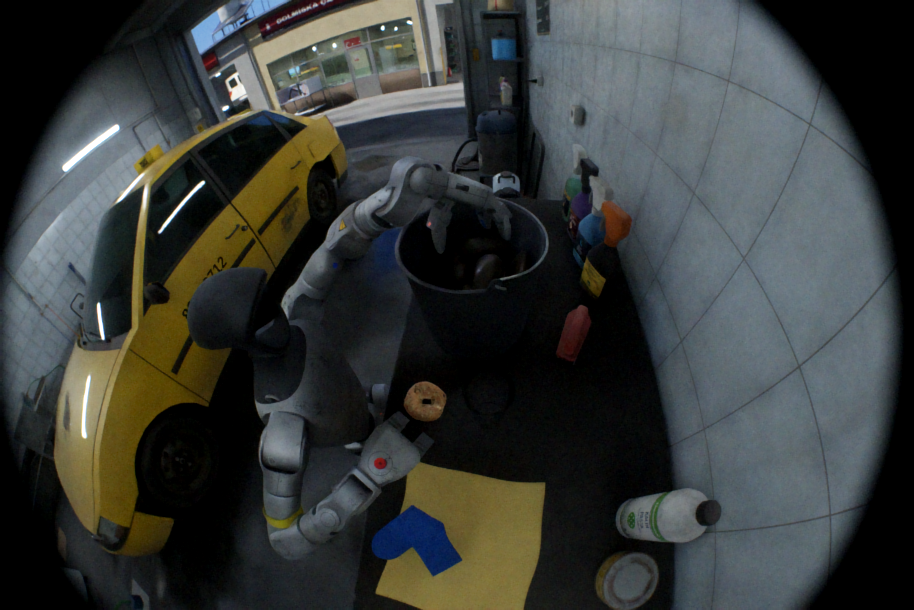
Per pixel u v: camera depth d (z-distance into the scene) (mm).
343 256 487
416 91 7366
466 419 608
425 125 4500
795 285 200
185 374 1184
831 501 91
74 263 1714
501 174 1867
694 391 449
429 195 376
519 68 2725
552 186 1857
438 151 3574
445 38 8324
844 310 118
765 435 242
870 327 78
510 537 458
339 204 3009
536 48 1627
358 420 584
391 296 2050
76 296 1787
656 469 478
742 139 239
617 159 758
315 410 430
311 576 1054
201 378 1301
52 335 1417
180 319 1158
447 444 581
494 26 2335
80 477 552
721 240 357
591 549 417
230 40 5136
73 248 1652
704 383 418
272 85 7223
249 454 1466
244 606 904
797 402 190
